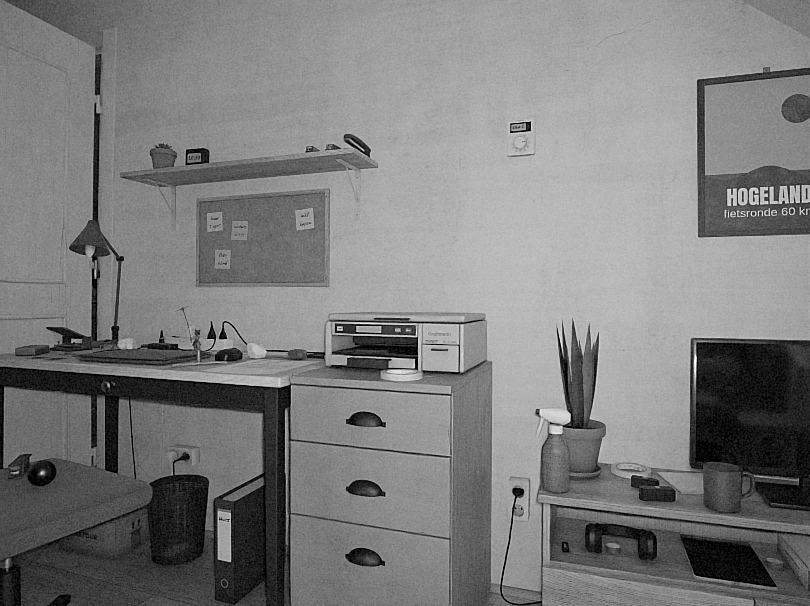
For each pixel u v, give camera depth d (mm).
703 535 1455
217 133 2095
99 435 2284
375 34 1867
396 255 1835
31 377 1652
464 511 1319
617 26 1597
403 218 1827
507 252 1706
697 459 1321
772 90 1449
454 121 1768
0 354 1762
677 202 1539
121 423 2257
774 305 1455
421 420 1209
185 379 1393
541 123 1672
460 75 1762
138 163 2233
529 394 1680
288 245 1968
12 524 1028
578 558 1329
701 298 1517
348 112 1901
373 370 1436
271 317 2004
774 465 1264
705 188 1505
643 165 1571
